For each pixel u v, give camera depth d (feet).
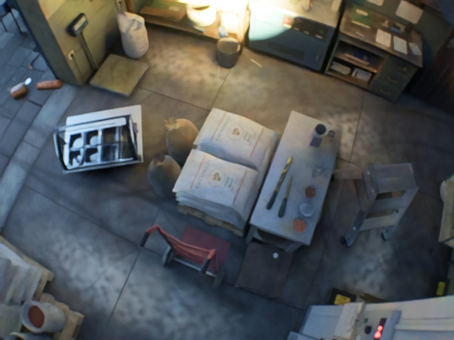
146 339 8.166
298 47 10.730
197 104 11.090
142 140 10.543
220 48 11.477
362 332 4.262
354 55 10.559
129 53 11.615
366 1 9.724
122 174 10.078
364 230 8.557
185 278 8.904
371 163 10.346
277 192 7.064
